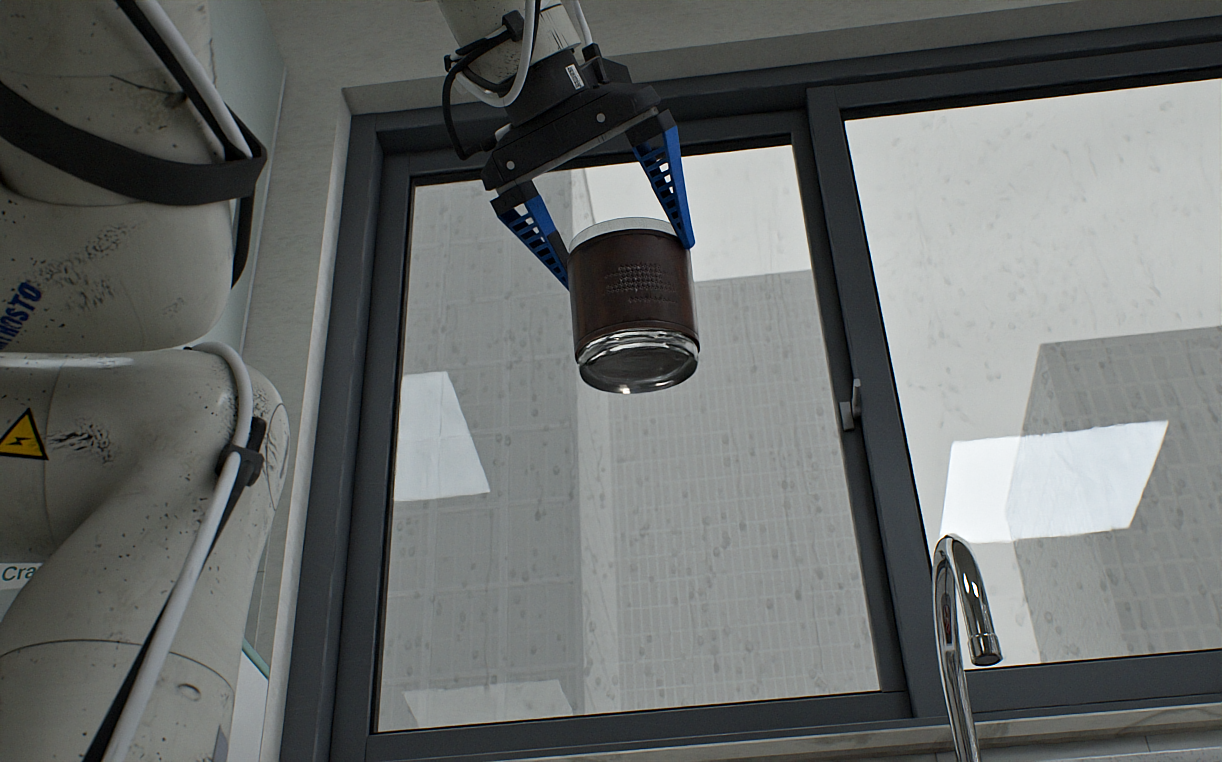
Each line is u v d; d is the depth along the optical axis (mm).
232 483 497
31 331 525
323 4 2145
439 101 2051
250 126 1856
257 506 583
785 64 2019
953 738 1262
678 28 2012
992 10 1955
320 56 2071
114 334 531
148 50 481
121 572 524
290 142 1965
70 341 533
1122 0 1948
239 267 582
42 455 561
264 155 542
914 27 1973
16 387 571
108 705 495
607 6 2061
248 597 574
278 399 615
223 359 604
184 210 519
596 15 2052
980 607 1123
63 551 533
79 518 567
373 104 2051
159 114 495
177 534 542
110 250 510
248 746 1307
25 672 502
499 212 963
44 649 506
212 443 566
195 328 551
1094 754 1312
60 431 563
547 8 905
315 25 2117
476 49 889
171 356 595
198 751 511
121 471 558
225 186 528
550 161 942
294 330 1753
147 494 545
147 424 565
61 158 489
